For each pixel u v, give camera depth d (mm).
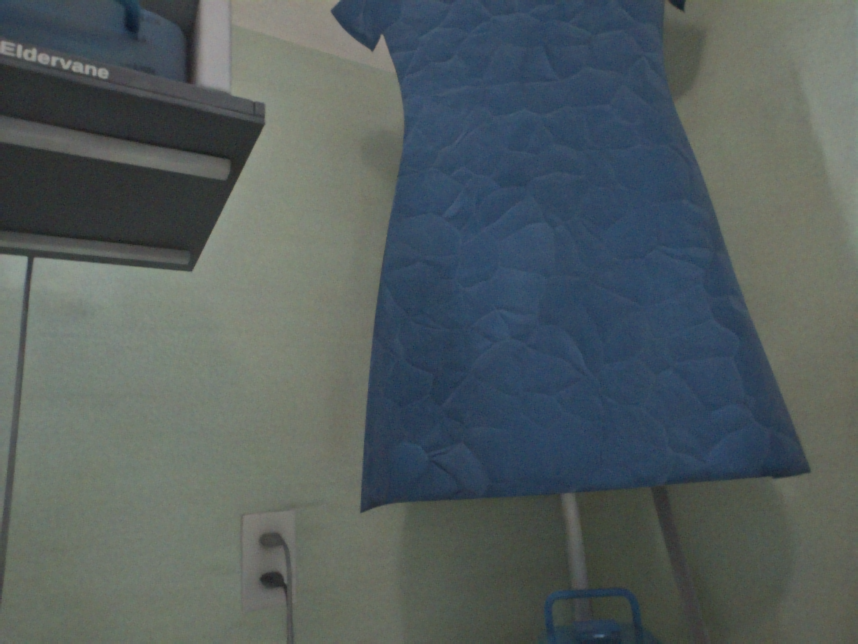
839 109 815
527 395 790
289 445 977
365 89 1239
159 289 932
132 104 434
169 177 542
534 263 826
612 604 1116
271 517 926
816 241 831
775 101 892
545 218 839
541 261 826
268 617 897
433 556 1059
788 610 839
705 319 772
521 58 900
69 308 862
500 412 796
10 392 802
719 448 736
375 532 1015
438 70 919
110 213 605
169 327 926
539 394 787
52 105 429
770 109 898
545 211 842
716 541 939
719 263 788
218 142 491
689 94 1025
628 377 780
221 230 1007
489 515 1140
